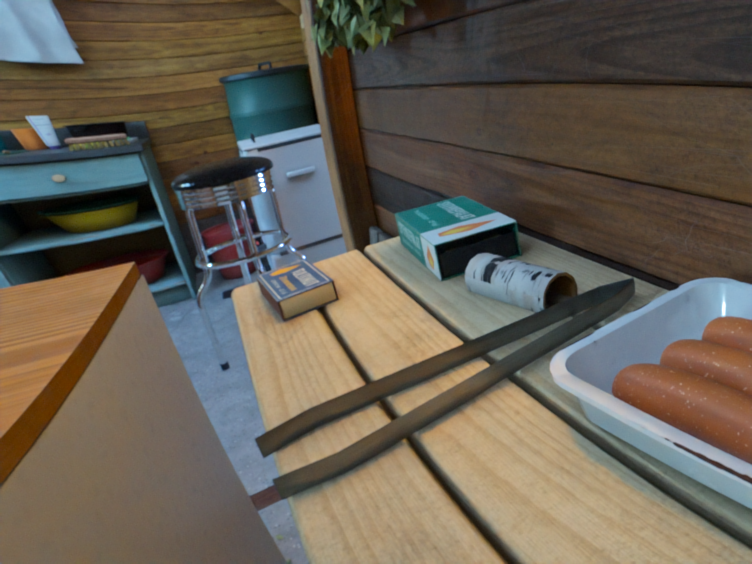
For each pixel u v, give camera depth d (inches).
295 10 107.36
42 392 13.44
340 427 13.17
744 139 16.86
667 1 17.31
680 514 10.80
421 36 31.41
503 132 26.94
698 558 9.72
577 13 20.51
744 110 16.55
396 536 9.92
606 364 14.67
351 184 47.24
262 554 27.83
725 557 9.73
